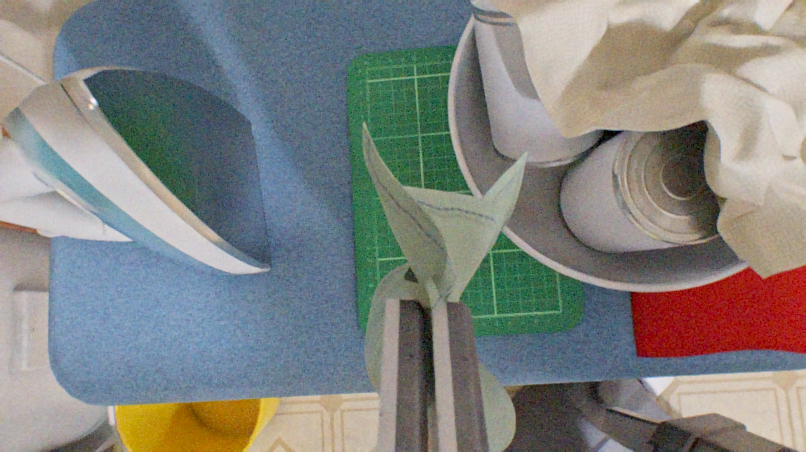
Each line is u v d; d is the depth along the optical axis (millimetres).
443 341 133
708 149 338
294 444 1346
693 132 378
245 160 471
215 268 478
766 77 357
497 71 418
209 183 386
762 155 314
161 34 564
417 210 147
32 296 1007
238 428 1357
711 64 384
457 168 521
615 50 408
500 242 510
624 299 497
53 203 423
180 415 1316
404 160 526
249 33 557
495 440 291
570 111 384
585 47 385
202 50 559
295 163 537
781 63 353
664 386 1153
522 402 1145
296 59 550
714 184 339
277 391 513
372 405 1343
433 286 144
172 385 520
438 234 144
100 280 538
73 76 257
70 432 1265
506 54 405
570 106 385
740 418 1275
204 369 519
